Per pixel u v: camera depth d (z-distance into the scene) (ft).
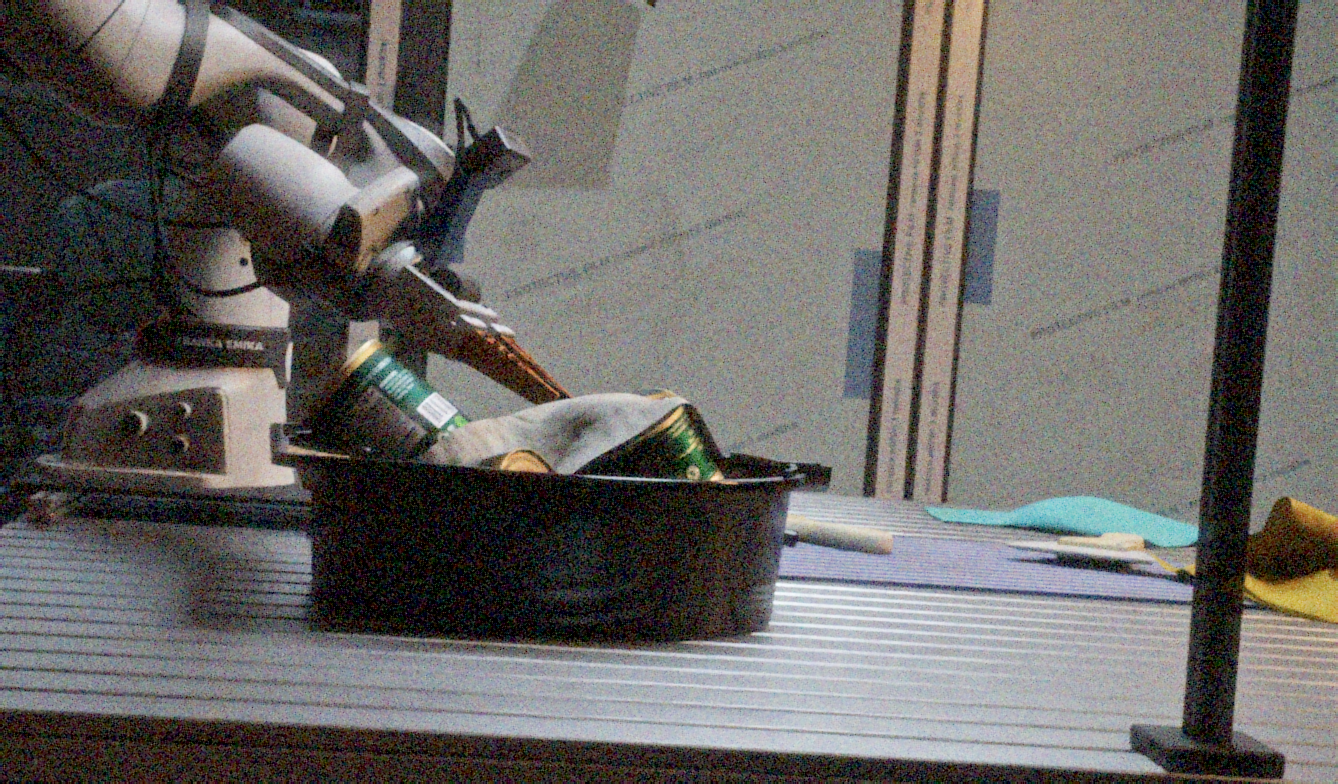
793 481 4.724
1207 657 3.625
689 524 4.497
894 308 12.363
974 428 12.527
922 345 12.399
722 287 12.310
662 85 12.212
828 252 12.373
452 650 4.189
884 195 12.396
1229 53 12.598
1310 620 5.790
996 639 4.927
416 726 3.433
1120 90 12.532
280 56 5.620
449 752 3.418
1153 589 6.086
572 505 4.392
